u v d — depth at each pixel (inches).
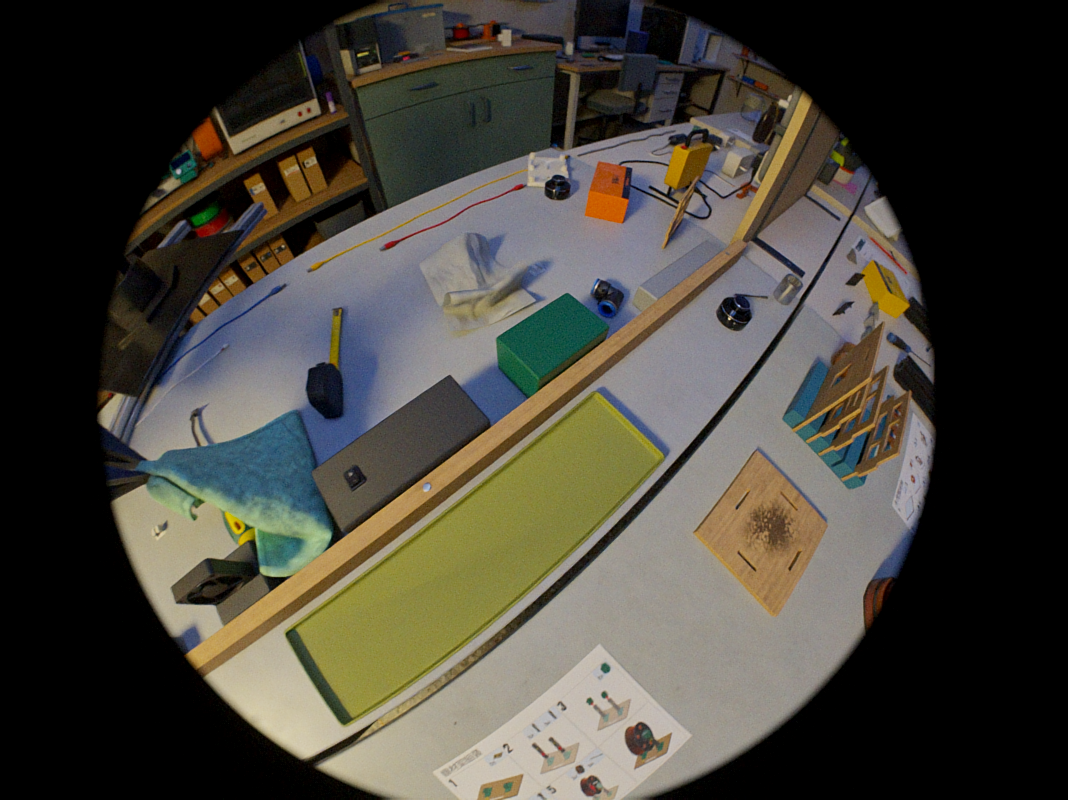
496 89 54.40
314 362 16.02
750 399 15.15
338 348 16.02
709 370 15.93
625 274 19.13
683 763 7.90
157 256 20.07
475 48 45.63
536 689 9.67
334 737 8.32
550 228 21.20
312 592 10.18
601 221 21.77
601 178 21.27
